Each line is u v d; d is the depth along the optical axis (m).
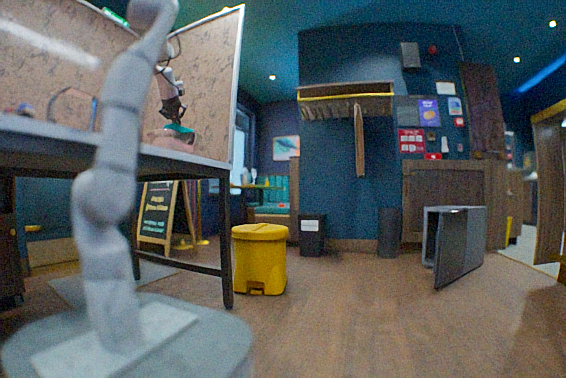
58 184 1.329
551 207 0.872
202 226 3.077
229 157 1.106
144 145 0.601
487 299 0.916
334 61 2.386
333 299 1.207
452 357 0.571
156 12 0.339
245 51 2.939
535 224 2.662
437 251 1.155
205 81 1.189
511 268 1.255
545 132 0.882
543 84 2.480
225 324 0.455
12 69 0.485
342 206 2.356
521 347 0.476
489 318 0.739
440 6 1.706
